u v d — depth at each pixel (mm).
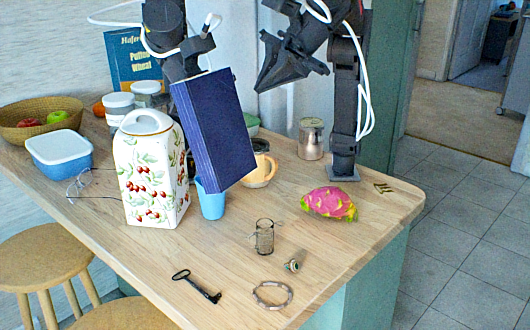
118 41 1531
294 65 701
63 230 1424
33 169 1227
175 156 953
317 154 1284
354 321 1112
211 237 970
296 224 1016
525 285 2120
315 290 834
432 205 2718
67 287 1534
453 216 2617
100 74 1665
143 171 924
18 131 1273
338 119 1078
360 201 1104
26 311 1413
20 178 1183
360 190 1149
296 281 854
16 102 1446
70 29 1528
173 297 814
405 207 1082
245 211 1060
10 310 1706
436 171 3095
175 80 745
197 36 682
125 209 984
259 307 795
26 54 1449
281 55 686
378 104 2240
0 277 1233
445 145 3456
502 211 2669
